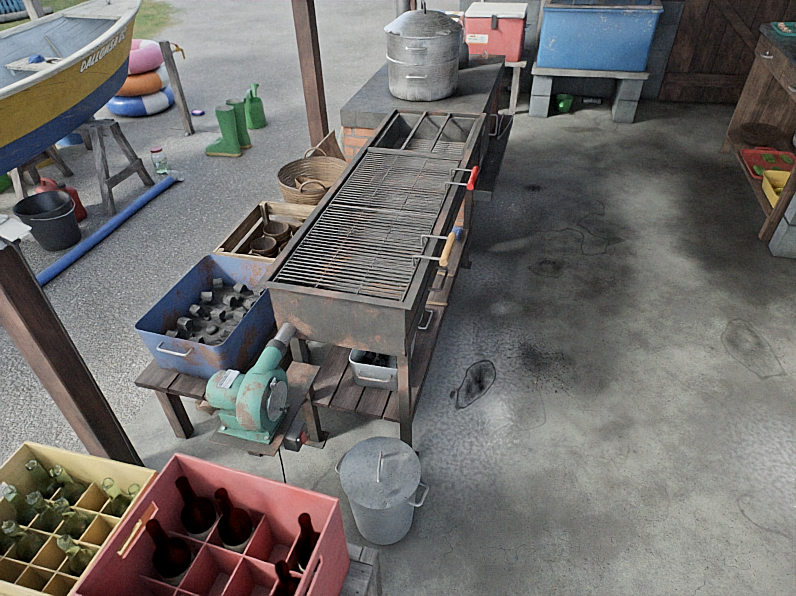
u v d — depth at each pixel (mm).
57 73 2808
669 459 1901
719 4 4080
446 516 1760
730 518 1729
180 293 1899
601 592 1567
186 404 2166
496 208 3307
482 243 3009
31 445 1319
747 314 2479
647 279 2706
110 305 2681
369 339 1505
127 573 1108
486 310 2559
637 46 3923
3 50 3280
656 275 2729
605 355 2304
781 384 2151
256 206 2329
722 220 3113
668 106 4530
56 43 3505
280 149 4108
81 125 3233
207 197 3538
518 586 1586
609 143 3995
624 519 1735
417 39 2455
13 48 3322
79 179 3803
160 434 2055
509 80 4679
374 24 7206
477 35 4207
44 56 3454
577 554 1653
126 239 3161
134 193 3613
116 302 2698
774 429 1987
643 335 2392
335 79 5413
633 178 3552
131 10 3459
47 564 1256
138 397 2204
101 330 2536
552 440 1976
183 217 3343
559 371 2240
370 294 1609
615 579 1594
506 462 1910
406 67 2556
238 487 1199
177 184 3699
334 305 1458
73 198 3262
